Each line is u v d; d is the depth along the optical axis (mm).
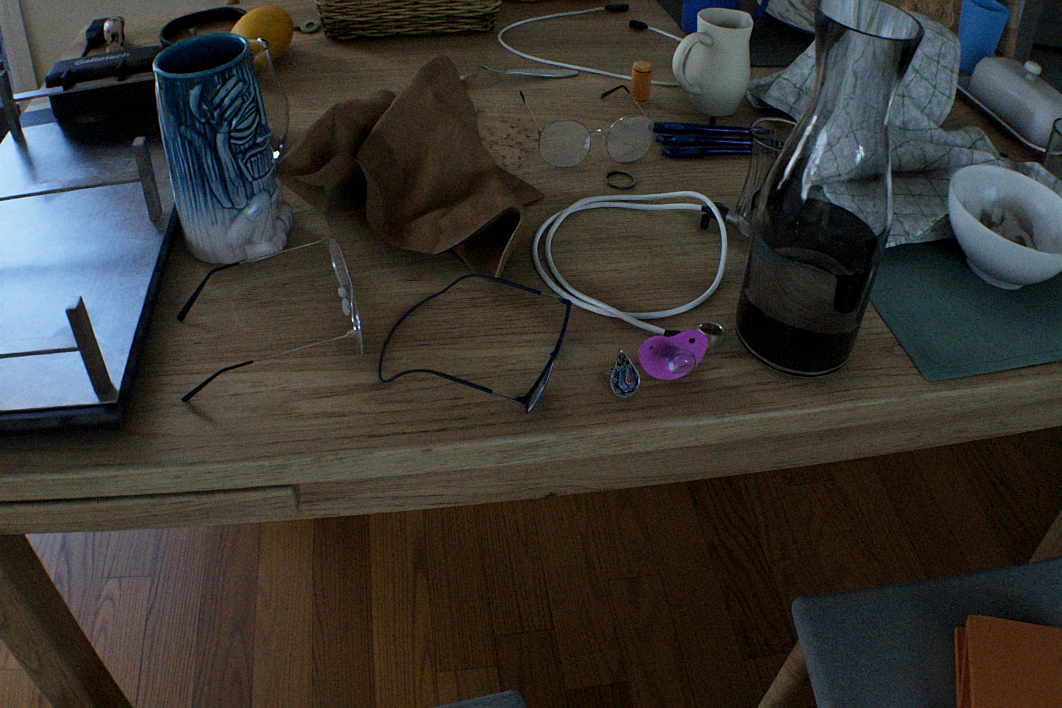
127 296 625
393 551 1404
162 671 1209
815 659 775
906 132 864
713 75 882
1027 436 1632
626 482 714
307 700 1199
